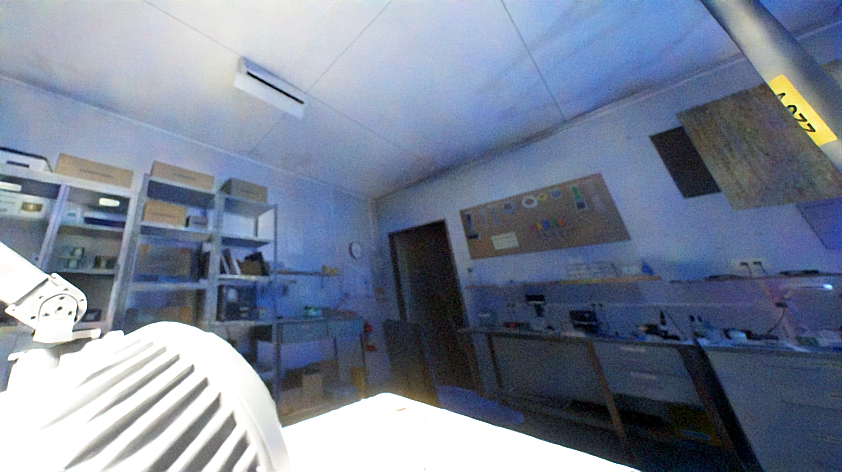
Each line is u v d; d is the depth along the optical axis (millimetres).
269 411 154
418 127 2570
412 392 1430
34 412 114
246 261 2274
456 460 389
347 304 3291
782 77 327
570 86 2105
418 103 2256
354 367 3044
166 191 2114
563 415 2229
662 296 1932
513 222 2734
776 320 1557
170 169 2000
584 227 2307
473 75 1984
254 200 2438
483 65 1901
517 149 2834
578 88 2127
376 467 426
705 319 1779
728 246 1757
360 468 424
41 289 338
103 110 2186
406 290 3777
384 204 4174
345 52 1782
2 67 1845
